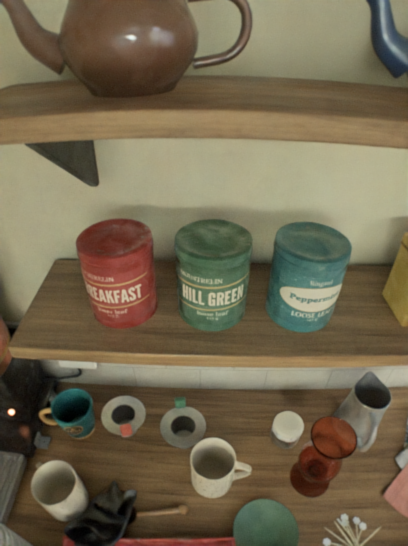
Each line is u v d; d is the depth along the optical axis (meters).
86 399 0.731
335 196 0.533
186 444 0.664
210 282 0.425
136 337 0.470
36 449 0.701
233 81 0.379
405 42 0.303
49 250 0.610
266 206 0.548
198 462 0.676
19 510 0.601
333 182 0.518
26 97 0.336
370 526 0.585
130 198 0.545
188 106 0.273
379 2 0.291
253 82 0.376
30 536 0.567
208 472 0.671
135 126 0.273
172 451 0.712
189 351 0.452
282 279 0.444
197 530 0.589
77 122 0.271
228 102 0.286
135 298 0.455
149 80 0.293
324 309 0.454
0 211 0.561
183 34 0.276
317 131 0.271
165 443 0.726
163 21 0.261
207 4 0.379
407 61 0.308
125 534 0.580
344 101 0.310
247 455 0.705
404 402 0.792
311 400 0.807
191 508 0.621
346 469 0.674
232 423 0.764
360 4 0.371
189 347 0.457
